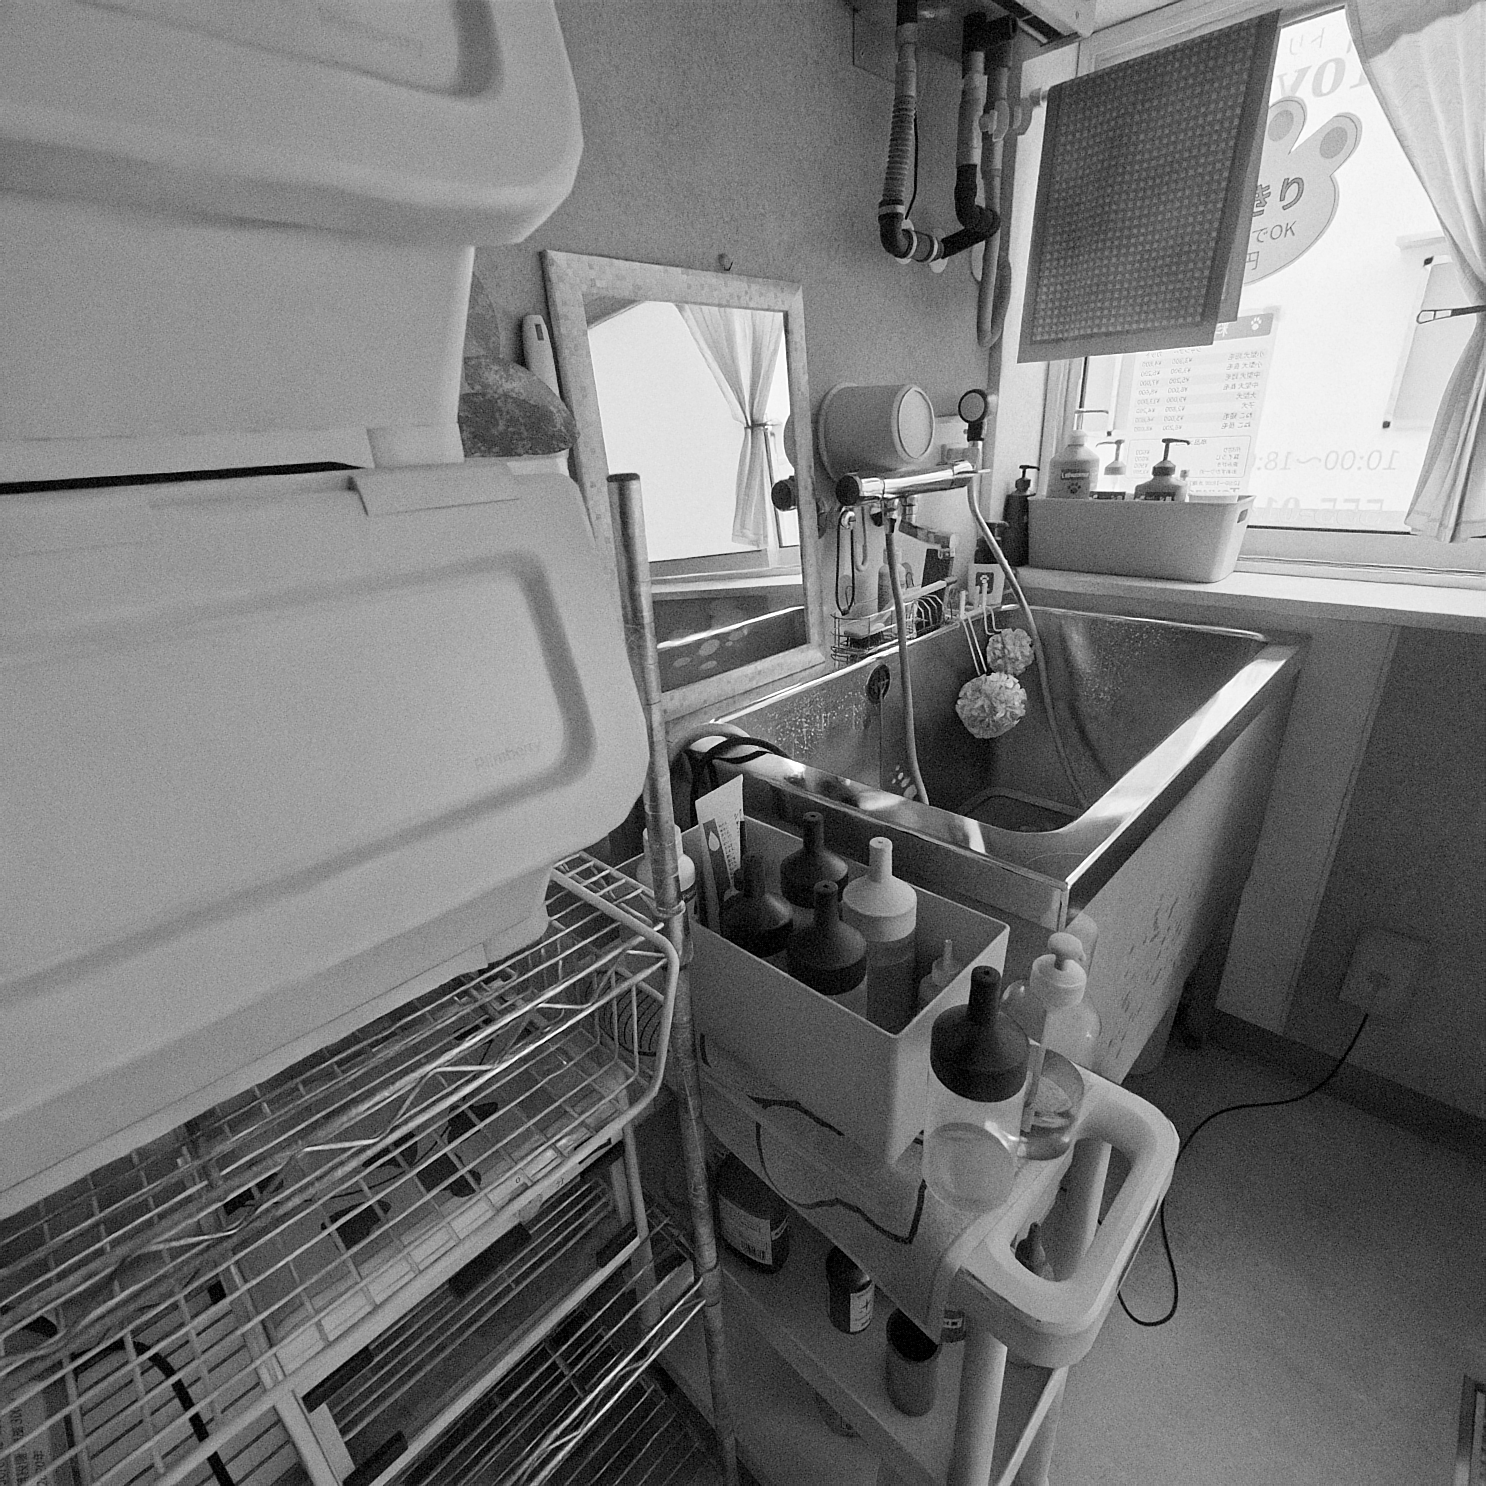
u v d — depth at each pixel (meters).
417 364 0.363
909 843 0.700
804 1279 0.767
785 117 0.949
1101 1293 0.464
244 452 0.333
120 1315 0.335
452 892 0.375
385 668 0.368
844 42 0.988
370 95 0.278
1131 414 1.504
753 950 0.597
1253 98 1.080
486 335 0.615
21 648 0.279
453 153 0.299
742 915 0.598
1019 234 1.346
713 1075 0.633
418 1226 0.534
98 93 0.226
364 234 0.315
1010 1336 0.465
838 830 0.759
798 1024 0.561
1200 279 1.186
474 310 0.606
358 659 0.360
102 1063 0.285
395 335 0.348
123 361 0.289
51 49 0.219
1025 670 1.521
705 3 0.835
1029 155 1.310
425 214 0.303
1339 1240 1.169
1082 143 1.241
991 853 0.651
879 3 0.964
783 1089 0.607
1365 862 1.261
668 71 0.823
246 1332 0.476
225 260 0.290
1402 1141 1.315
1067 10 1.021
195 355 0.303
